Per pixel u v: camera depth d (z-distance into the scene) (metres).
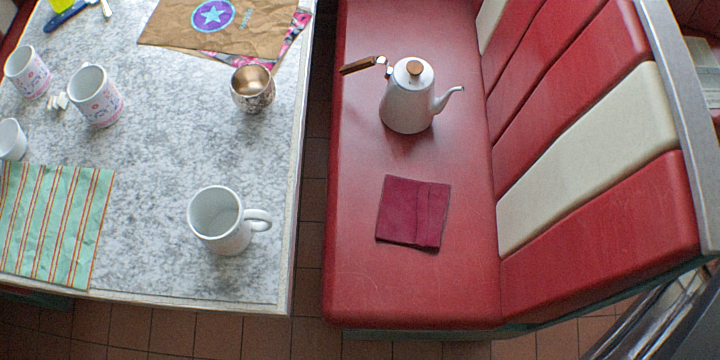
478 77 1.230
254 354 1.397
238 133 0.819
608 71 0.645
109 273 0.722
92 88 0.816
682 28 1.353
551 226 0.809
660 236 0.515
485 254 1.051
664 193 0.516
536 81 0.880
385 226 1.063
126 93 0.852
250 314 0.725
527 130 0.911
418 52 1.256
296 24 0.909
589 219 0.671
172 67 0.874
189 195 0.775
